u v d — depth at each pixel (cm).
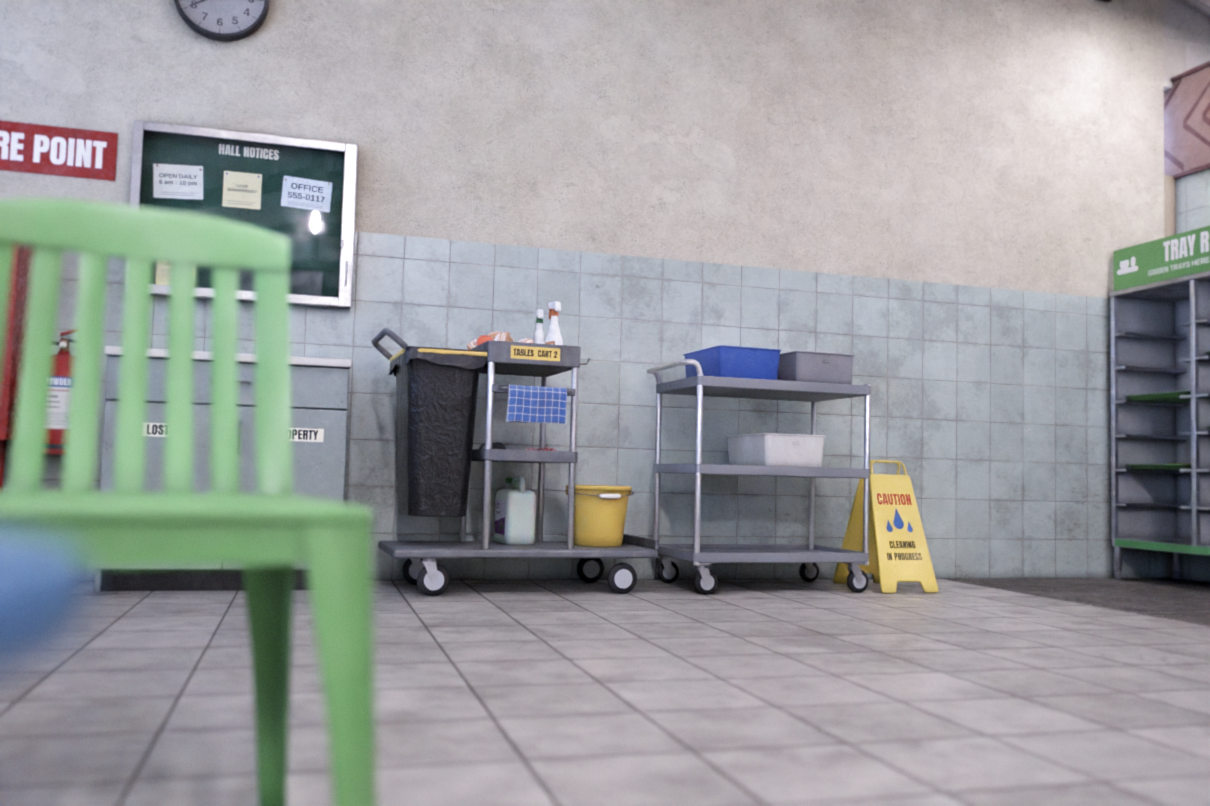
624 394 478.1
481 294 461.9
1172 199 573.4
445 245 458.5
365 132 451.3
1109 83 565.5
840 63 519.3
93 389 134.1
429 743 181.1
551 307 423.9
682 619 346.5
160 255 142.2
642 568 476.1
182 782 155.3
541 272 470.1
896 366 519.0
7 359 383.4
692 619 347.2
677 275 488.6
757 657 276.9
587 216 477.7
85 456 130.0
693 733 193.1
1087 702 230.2
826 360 447.6
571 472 408.6
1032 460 538.7
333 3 450.4
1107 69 565.7
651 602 390.7
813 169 511.8
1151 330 558.4
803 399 479.9
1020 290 542.2
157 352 384.0
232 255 145.0
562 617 343.7
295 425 398.3
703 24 499.3
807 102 512.9
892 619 360.6
